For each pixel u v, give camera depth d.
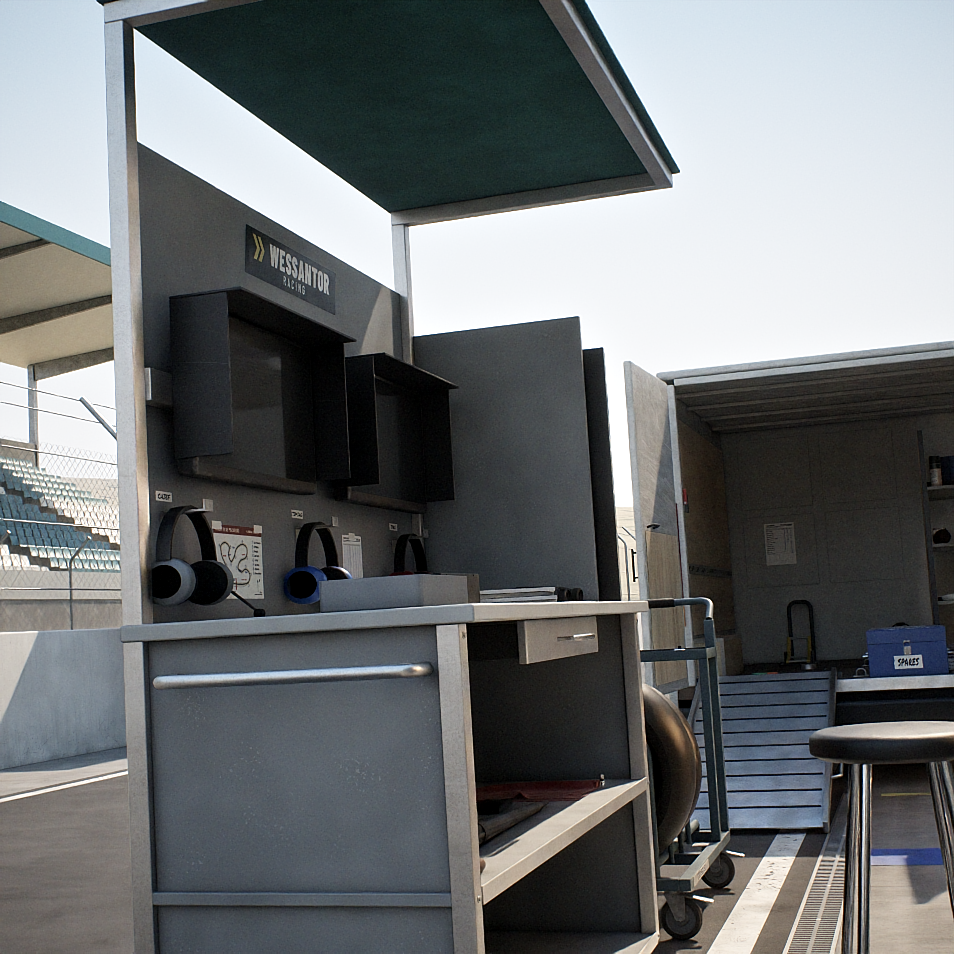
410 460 3.634
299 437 2.978
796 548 9.846
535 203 3.796
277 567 2.994
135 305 2.477
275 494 3.016
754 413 9.051
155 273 2.603
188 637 2.367
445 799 2.235
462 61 2.901
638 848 3.572
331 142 3.336
